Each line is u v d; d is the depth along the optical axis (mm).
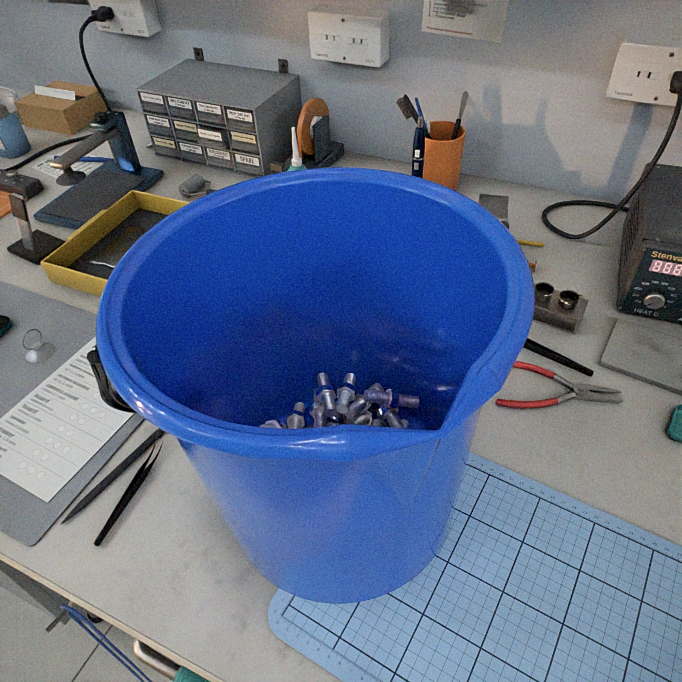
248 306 500
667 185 713
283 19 921
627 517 517
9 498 554
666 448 566
